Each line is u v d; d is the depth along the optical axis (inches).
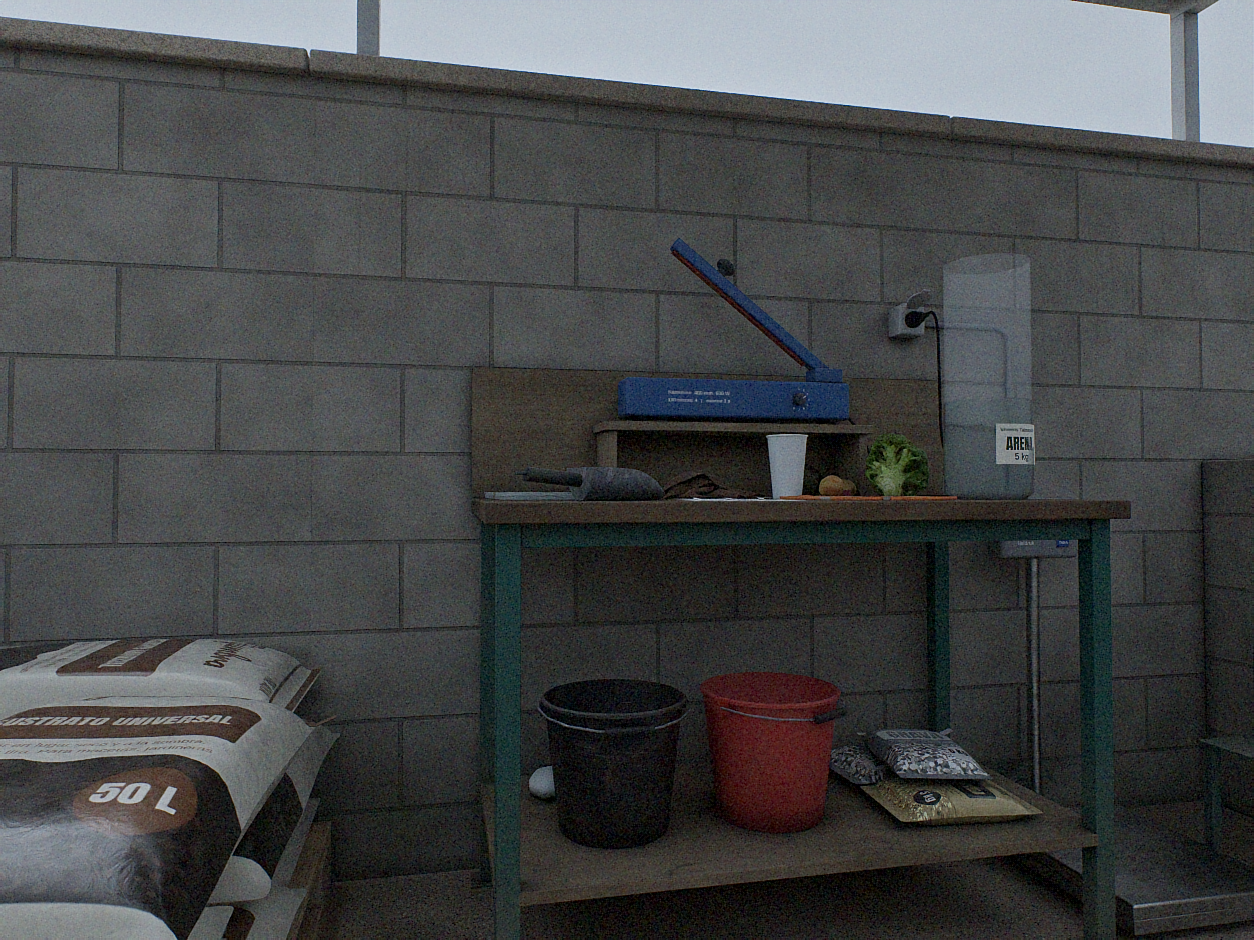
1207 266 93.80
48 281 69.31
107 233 70.33
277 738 47.40
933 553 82.54
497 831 52.71
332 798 72.99
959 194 87.42
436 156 76.20
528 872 55.71
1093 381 90.30
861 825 63.48
